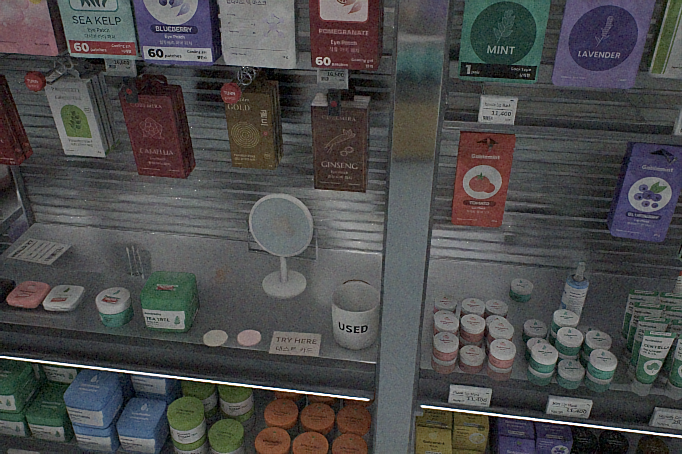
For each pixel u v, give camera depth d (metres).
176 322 1.183
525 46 0.838
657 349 1.029
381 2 0.868
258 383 1.150
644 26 0.805
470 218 0.993
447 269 1.378
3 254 1.413
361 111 1.046
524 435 1.272
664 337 1.021
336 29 0.867
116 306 1.187
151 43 0.910
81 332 1.198
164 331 1.198
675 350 1.033
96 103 1.177
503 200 0.972
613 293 1.312
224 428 1.359
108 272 1.359
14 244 1.447
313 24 0.867
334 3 0.845
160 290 1.178
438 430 1.281
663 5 0.820
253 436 1.419
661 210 0.938
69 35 0.931
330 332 1.204
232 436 1.342
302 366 1.133
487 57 0.852
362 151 1.093
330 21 0.861
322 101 1.062
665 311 1.080
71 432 1.401
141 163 1.180
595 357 1.067
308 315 1.245
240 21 0.884
